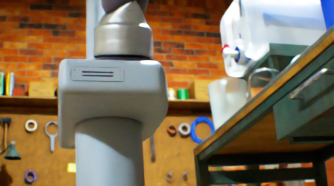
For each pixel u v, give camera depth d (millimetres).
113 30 1006
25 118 4306
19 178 4094
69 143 1303
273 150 1728
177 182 4445
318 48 923
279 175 1744
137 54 1013
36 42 4634
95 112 1064
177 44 5018
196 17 5203
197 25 5167
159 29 5031
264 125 1392
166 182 4419
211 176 1678
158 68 999
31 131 4277
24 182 4093
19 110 4315
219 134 1472
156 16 5081
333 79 872
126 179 1059
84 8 4904
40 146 4248
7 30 4603
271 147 1677
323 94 906
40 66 4554
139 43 1017
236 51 1721
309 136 1127
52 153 4253
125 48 1004
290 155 1786
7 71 4451
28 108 4374
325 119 976
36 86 4243
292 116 1028
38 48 4617
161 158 4493
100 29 1024
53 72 4566
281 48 1603
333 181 4779
